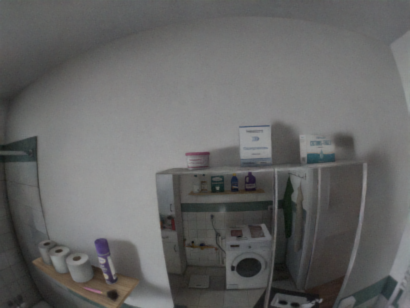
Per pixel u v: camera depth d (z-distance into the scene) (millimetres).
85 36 520
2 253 493
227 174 392
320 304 350
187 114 560
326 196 364
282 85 527
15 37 291
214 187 395
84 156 607
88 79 614
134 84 585
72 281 441
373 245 464
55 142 633
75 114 618
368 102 484
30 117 674
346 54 495
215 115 550
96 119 602
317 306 351
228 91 546
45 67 616
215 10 513
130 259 579
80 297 618
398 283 297
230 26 549
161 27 579
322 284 354
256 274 379
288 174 377
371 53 476
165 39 575
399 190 453
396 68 453
